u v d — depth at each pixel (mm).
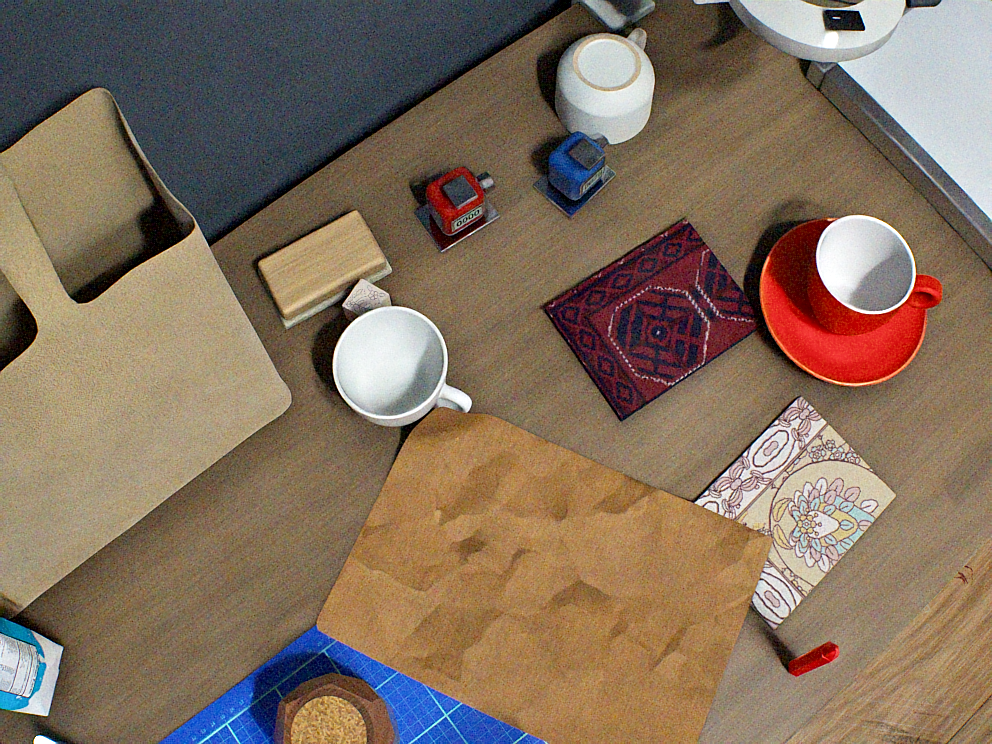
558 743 776
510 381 893
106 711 793
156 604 827
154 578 835
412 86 1055
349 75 972
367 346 876
